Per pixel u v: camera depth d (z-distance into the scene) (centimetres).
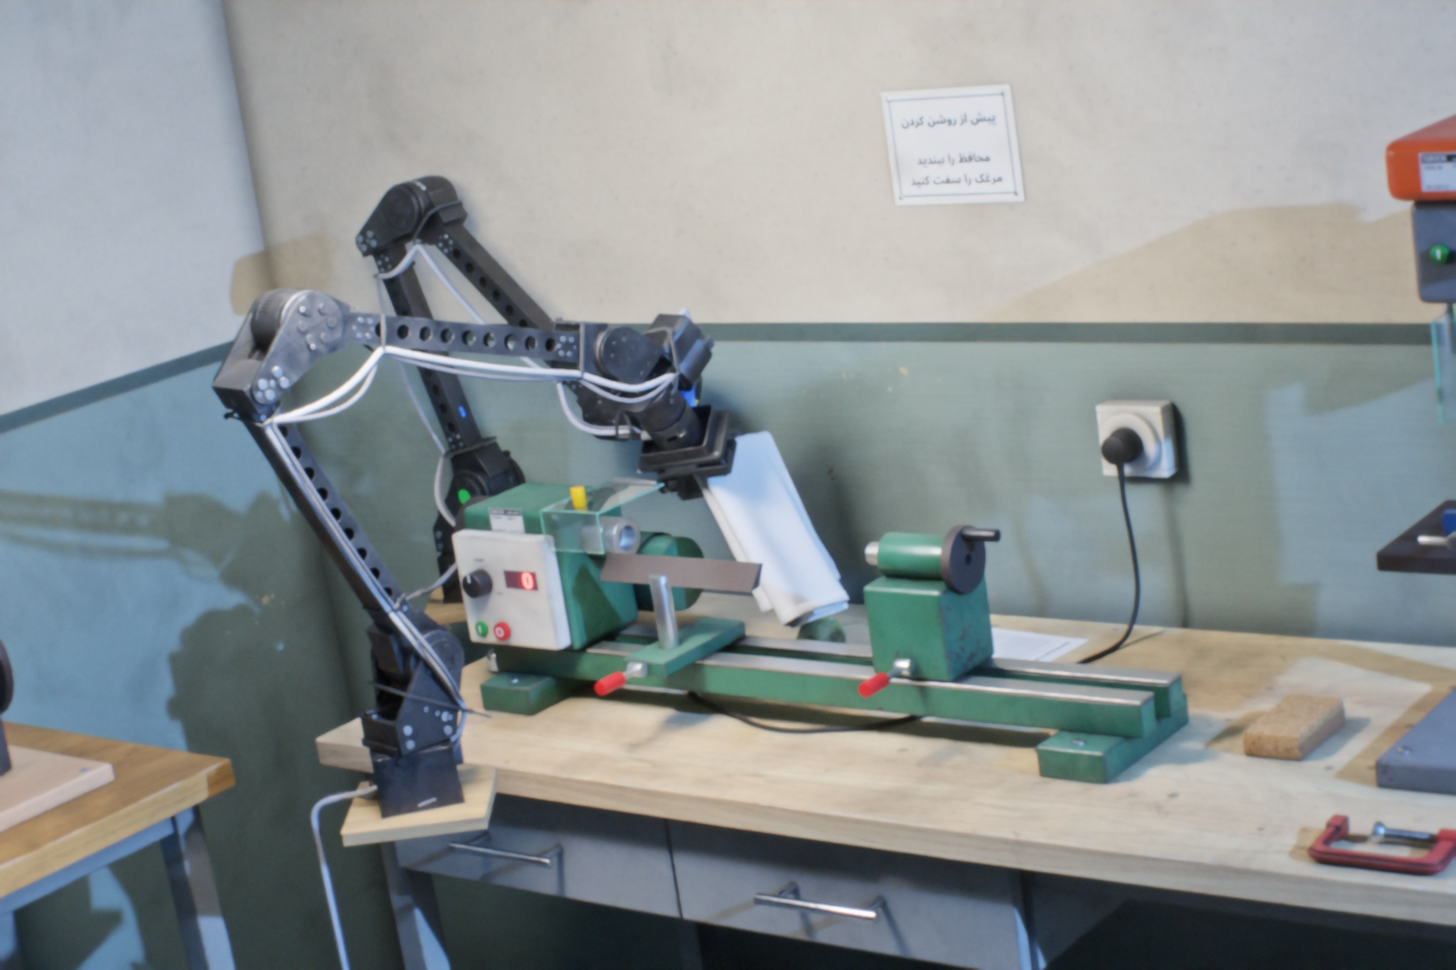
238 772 375.7
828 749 274.5
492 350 271.7
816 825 258.2
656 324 289.0
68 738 315.8
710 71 318.2
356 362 371.4
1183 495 294.0
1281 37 270.6
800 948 350.5
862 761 269.5
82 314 350.6
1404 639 281.6
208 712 370.9
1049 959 252.6
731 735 283.4
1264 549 289.4
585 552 296.7
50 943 348.7
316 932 388.8
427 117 349.5
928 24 297.1
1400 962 293.0
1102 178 288.9
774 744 278.5
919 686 269.2
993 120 295.2
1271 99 273.4
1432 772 236.6
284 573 381.9
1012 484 308.1
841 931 263.1
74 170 348.6
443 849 297.3
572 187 337.1
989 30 292.4
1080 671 264.6
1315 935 299.2
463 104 344.8
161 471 362.7
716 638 288.7
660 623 285.5
